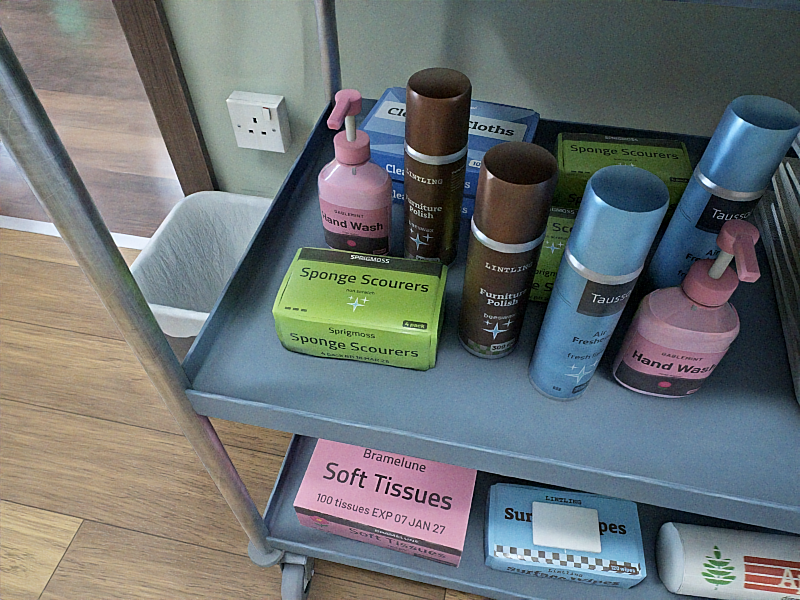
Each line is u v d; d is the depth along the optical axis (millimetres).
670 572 706
